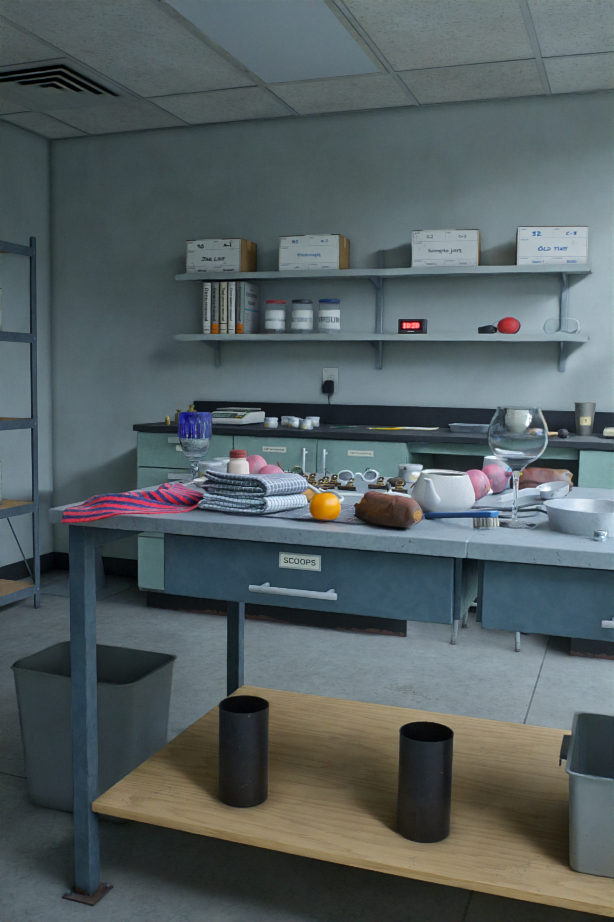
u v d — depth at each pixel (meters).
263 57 3.568
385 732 2.284
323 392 4.486
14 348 4.713
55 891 1.913
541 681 3.332
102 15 3.175
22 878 1.959
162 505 1.800
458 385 4.252
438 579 1.547
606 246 3.971
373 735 2.263
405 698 3.138
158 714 2.305
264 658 3.563
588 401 4.055
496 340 3.926
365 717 2.384
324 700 2.506
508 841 1.742
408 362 4.325
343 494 2.047
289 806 1.877
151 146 4.698
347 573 1.603
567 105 3.975
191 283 4.685
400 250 4.292
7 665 3.411
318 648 3.707
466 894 1.931
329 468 3.848
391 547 1.550
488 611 1.521
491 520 1.611
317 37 3.345
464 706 3.067
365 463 3.791
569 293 4.043
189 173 4.636
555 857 1.683
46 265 4.936
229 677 2.605
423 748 1.715
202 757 2.114
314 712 2.415
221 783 1.886
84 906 1.861
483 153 4.119
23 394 4.803
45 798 2.282
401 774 1.754
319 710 2.430
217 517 1.715
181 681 3.275
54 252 4.957
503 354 4.167
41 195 4.859
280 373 4.556
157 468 4.136
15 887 1.923
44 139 4.856
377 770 2.059
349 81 3.870
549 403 4.115
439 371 4.277
